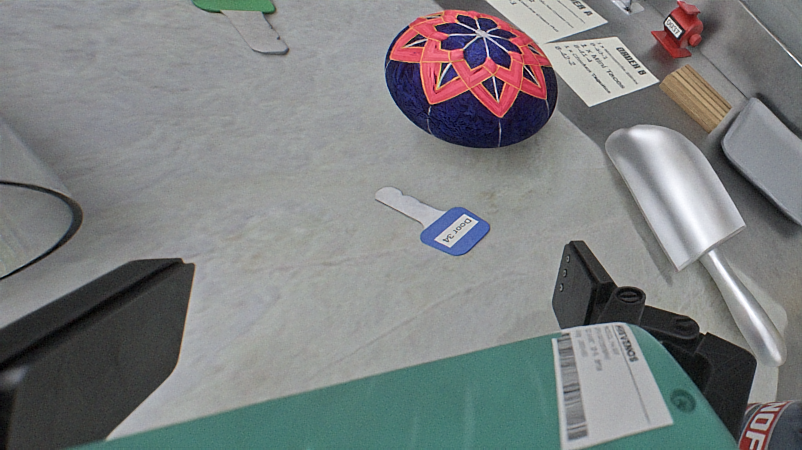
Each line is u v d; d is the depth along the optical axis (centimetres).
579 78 26.9
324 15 16.9
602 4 36.7
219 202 11.2
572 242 12.6
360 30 17.6
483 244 15.5
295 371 10.2
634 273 19.7
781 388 21.9
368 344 11.5
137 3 12.7
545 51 26.0
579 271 10.9
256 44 14.2
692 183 25.7
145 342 6.1
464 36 13.5
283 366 10.1
